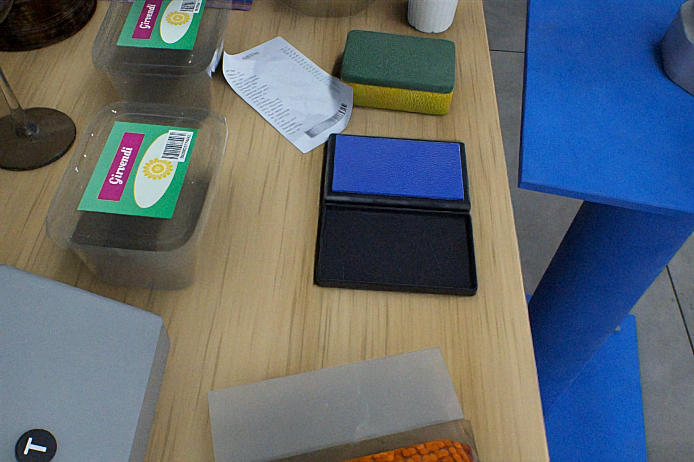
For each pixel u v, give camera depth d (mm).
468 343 415
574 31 690
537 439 378
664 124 606
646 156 579
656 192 553
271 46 589
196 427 372
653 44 683
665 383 1394
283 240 457
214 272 437
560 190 554
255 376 393
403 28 617
